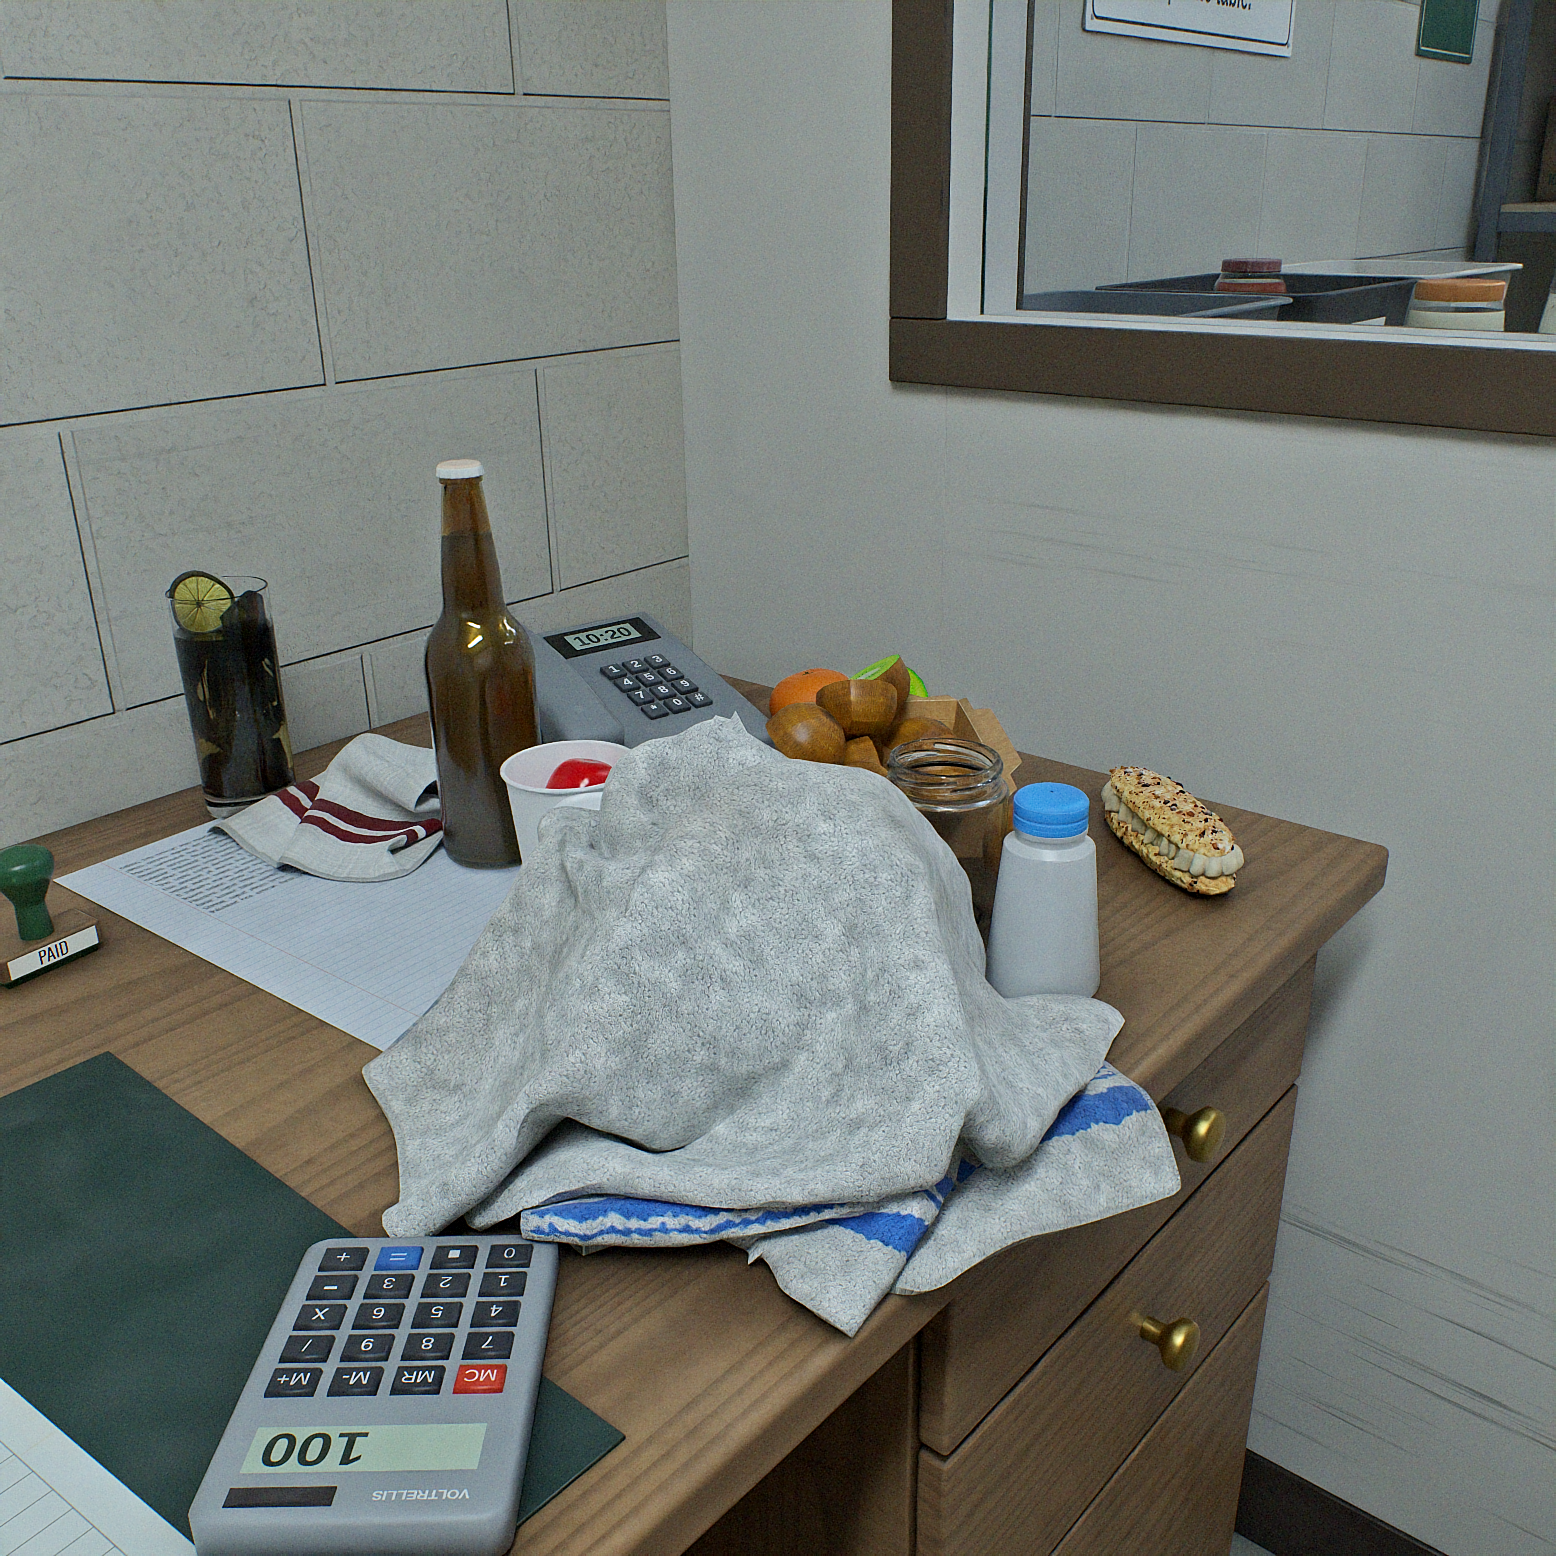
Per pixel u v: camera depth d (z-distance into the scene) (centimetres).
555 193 119.6
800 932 61.6
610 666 112.3
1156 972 78.5
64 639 97.8
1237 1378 104.6
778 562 134.2
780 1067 61.0
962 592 121.5
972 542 119.4
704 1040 59.0
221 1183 62.9
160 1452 49.3
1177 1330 84.2
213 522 103.9
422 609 119.5
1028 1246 70.7
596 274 124.9
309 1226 60.2
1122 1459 89.4
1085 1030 70.6
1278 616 103.8
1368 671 100.7
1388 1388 117.2
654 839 64.2
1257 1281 102.5
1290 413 97.7
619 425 131.0
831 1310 53.8
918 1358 68.8
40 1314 55.6
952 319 114.3
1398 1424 117.5
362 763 97.4
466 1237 57.6
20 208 89.3
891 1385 69.8
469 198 113.5
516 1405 48.7
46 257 91.1
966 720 103.7
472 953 71.4
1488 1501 114.1
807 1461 76.4
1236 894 86.9
